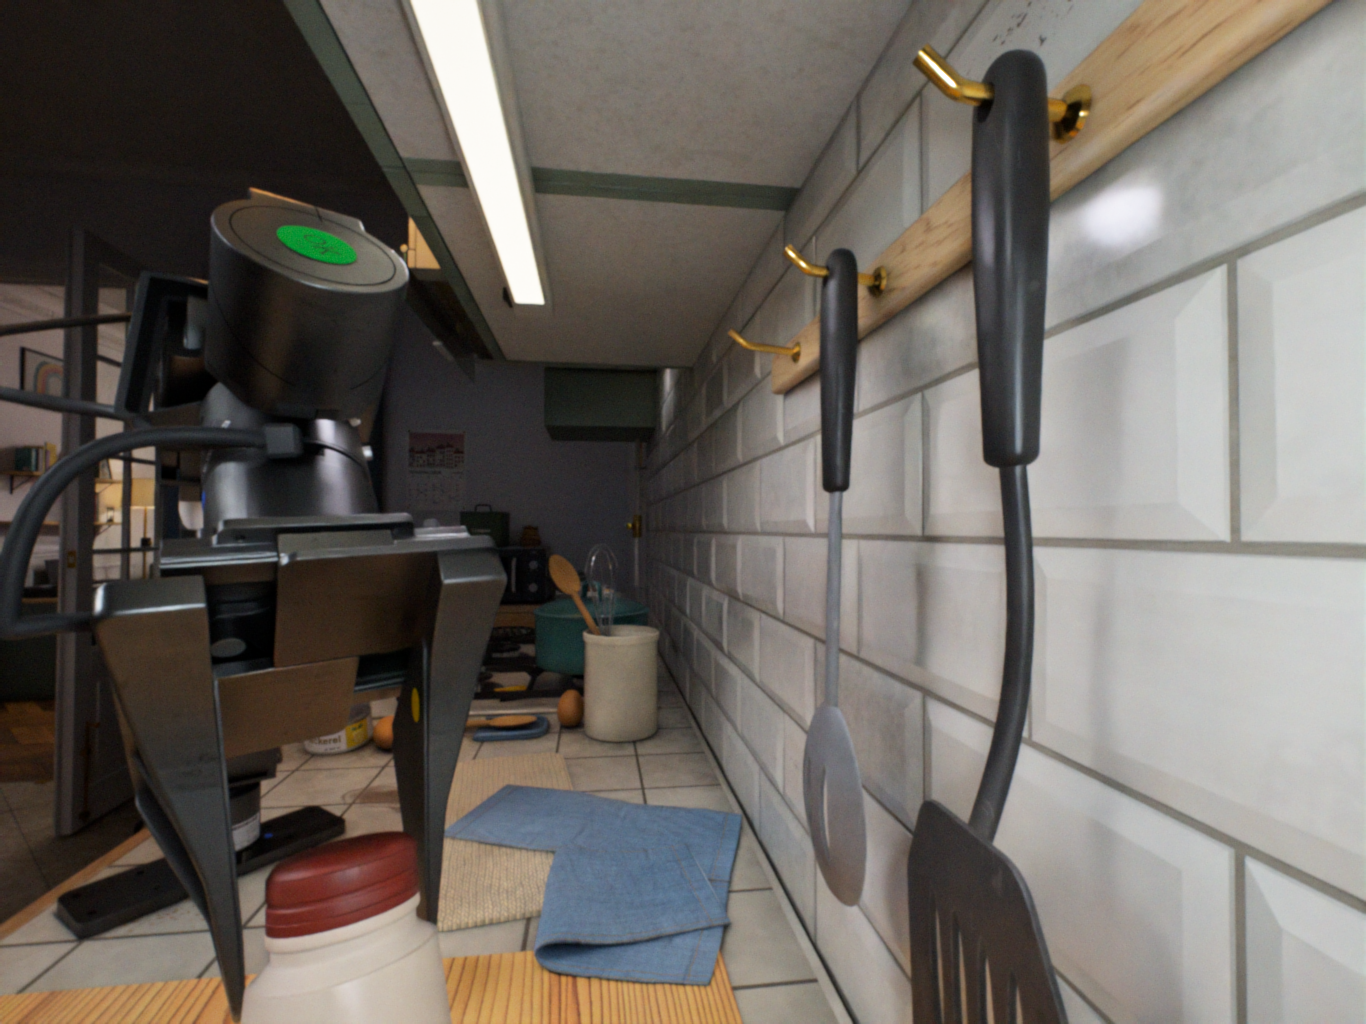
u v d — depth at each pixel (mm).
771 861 555
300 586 173
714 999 400
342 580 179
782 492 523
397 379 3173
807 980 419
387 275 213
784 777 519
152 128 2724
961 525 270
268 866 558
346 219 230
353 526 183
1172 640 170
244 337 197
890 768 331
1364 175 130
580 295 722
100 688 2557
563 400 1626
